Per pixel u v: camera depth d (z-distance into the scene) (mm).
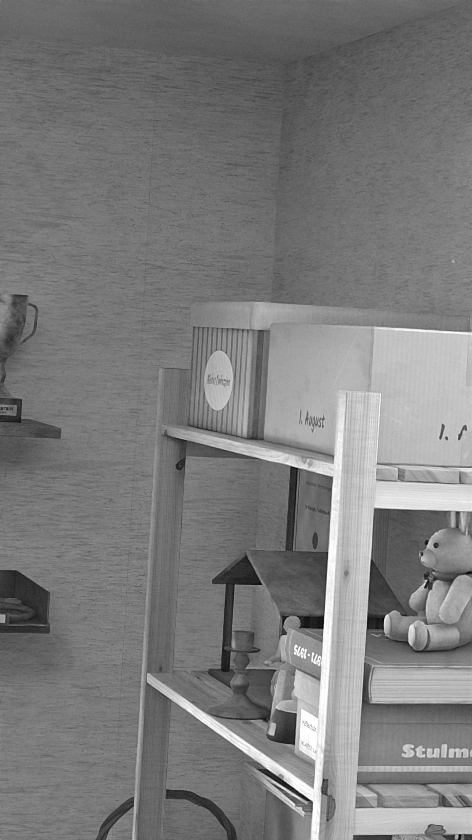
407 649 2702
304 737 2750
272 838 3390
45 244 4132
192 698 3166
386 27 3675
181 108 4194
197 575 4259
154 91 4176
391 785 2629
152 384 4209
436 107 3452
